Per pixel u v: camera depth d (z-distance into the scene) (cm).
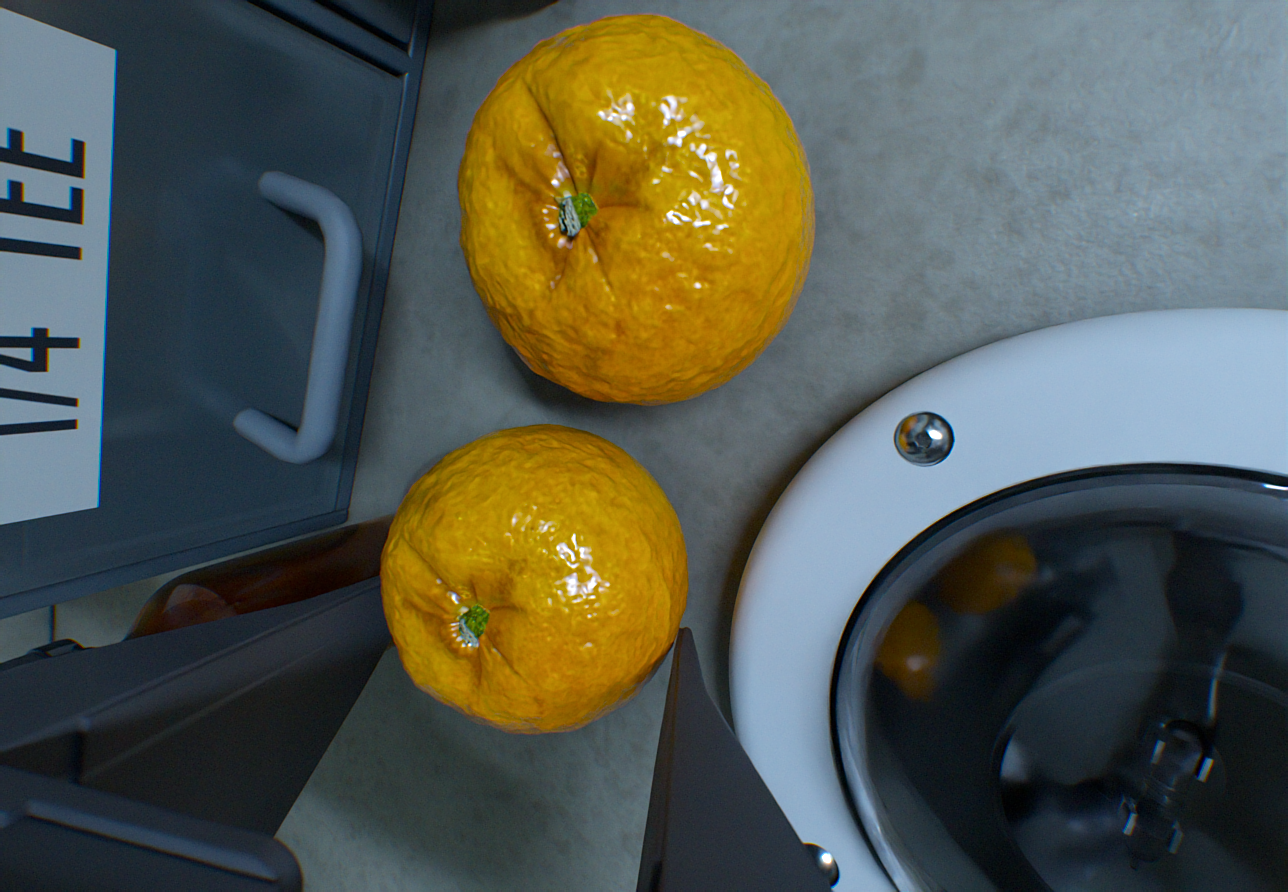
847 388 12.8
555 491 11.1
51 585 13.8
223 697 9.4
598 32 8.9
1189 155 10.0
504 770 18.9
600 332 9.4
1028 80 10.8
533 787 18.5
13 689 7.6
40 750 7.0
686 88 8.4
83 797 6.2
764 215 8.9
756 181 8.8
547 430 12.7
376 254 17.8
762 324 10.0
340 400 14.8
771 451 13.8
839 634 11.7
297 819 24.7
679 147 8.5
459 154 16.7
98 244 12.0
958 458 10.4
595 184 9.0
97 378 12.8
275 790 10.9
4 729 6.9
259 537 18.0
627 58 8.5
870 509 11.2
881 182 12.1
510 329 10.5
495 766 19.1
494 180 9.3
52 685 7.8
